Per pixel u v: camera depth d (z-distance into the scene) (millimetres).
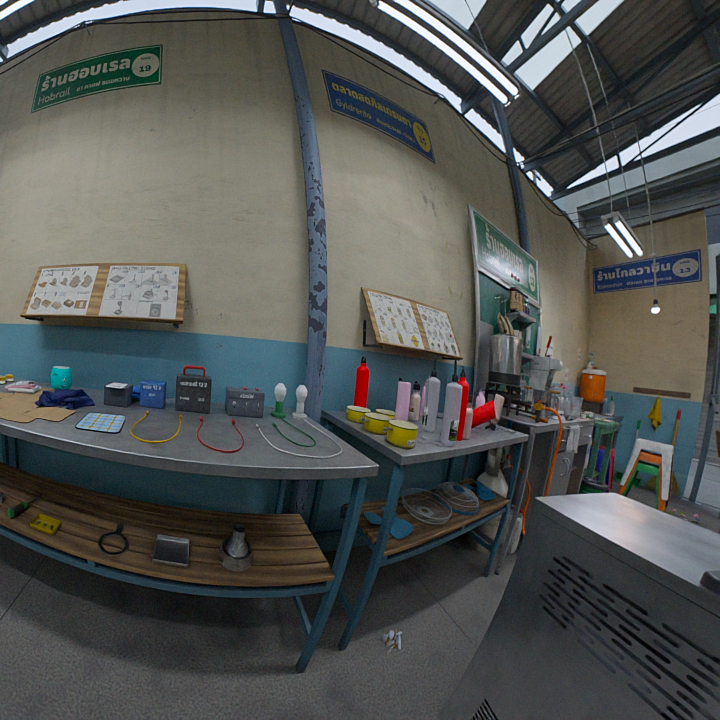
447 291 1031
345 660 607
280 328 1328
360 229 1191
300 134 1178
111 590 1148
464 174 859
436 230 1025
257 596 676
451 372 1047
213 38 1284
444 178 948
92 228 1503
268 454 713
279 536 873
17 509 890
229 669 742
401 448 648
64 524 904
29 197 1581
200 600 1108
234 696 628
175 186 1399
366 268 1198
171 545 852
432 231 1038
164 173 1407
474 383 877
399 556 611
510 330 641
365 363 1112
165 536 881
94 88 1458
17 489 1065
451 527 535
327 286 1179
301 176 1252
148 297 1330
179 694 661
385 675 438
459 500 651
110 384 1203
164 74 1368
